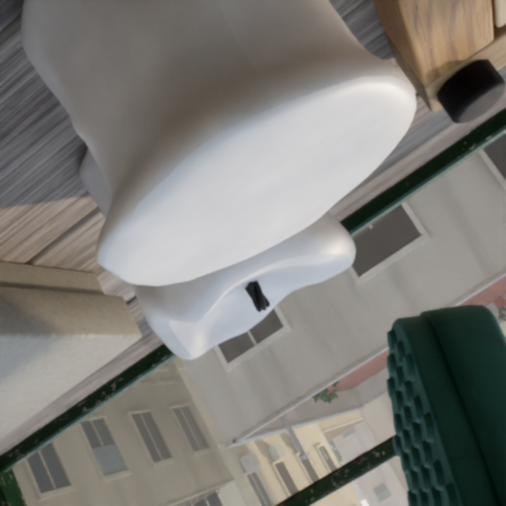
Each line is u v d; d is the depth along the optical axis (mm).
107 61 157
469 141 587
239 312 269
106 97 158
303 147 155
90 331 309
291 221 191
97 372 496
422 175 598
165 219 154
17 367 295
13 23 195
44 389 337
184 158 142
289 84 142
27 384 319
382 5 252
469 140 587
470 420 74
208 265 188
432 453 78
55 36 167
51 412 524
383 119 164
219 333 271
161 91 149
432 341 83
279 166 157
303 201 182
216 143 141
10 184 254
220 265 193
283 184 166
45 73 177
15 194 261
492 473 69
